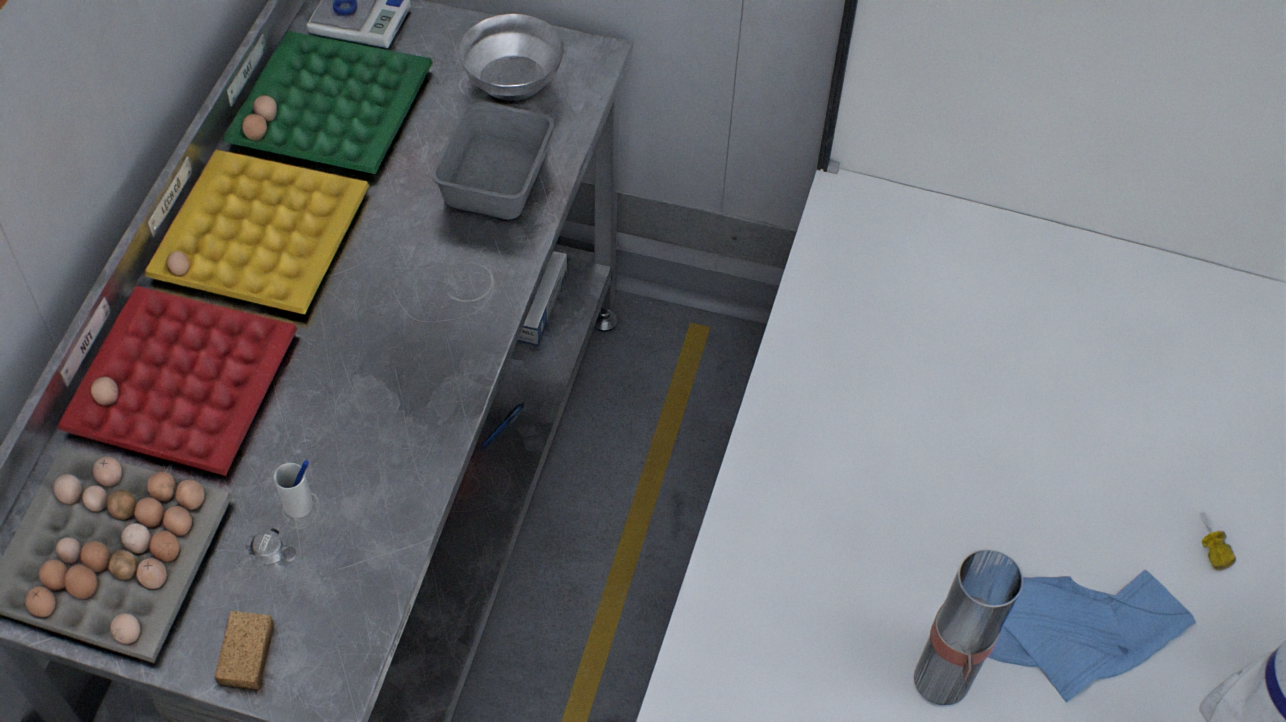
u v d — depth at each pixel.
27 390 2.521
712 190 3.414
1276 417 2.663
